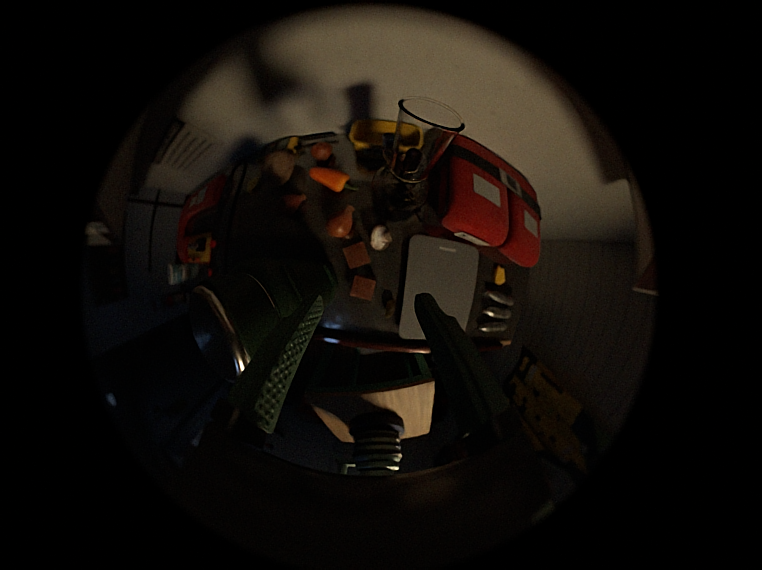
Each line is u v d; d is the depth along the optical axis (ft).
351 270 1.050
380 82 0.215
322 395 1.156
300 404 3.983
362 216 0.973
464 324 1.049
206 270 1.077
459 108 0.275
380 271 1.046
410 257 0.963
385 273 1.048
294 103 0.324
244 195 0.918
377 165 0.882
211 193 0.745
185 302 2.462
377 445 0.828
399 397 1.129
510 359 2.040
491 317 1.096
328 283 0.908
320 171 0.747
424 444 3.492
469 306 1.019
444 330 0.225
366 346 1.084
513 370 1.765
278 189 0.923
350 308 1.104
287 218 0.978
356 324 1.128
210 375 3.874
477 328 1.079
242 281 0.341
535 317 1.607
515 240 0.682
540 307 1.504
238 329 0.255
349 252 0.946
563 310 0.892
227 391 4.280
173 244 1.668
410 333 1.070
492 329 1.035
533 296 1.734
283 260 0.627
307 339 0.280
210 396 2.823
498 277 0.980
